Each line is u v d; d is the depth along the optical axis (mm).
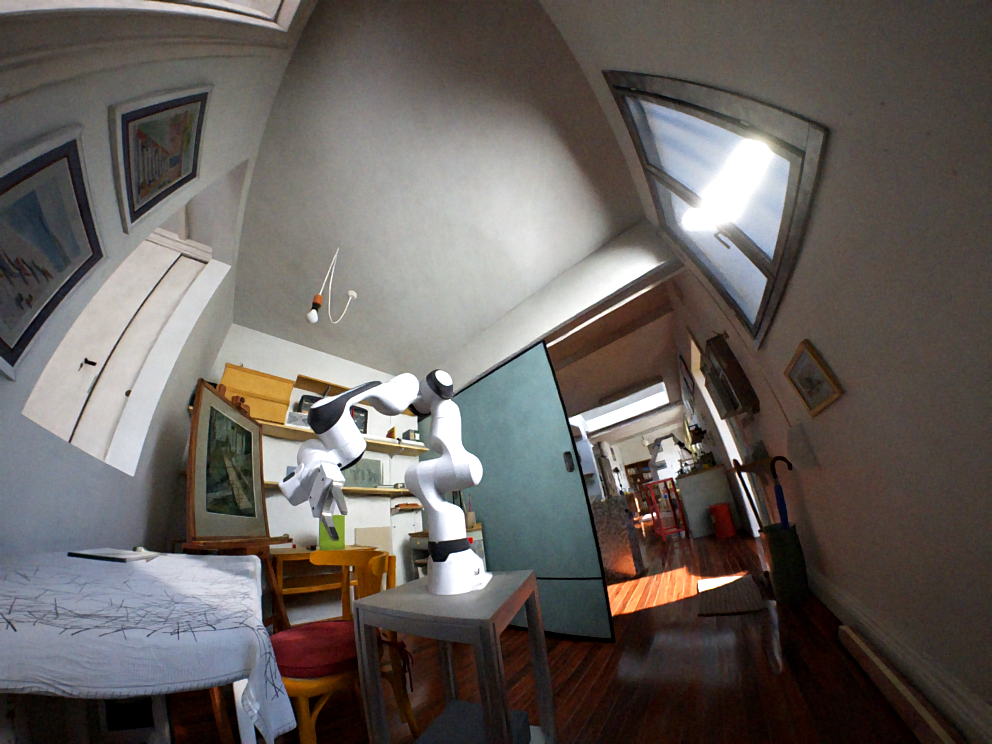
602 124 883
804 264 378
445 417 839
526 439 1816
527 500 1694
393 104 760
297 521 1672
